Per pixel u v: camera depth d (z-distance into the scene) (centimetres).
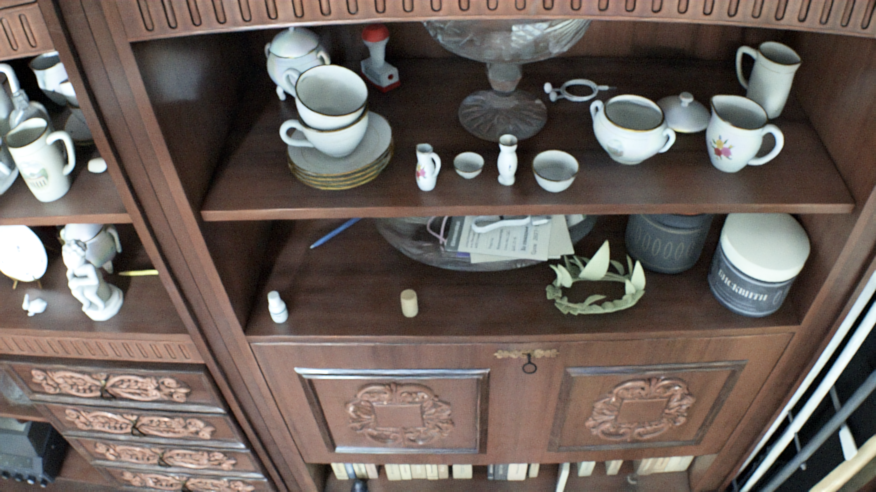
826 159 87.4
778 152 79.9
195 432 126.8
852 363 120.3
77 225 104.1
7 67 87.4
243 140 94.1
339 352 104.8
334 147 82.4
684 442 127.3
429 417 118.4
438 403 114.6
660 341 101.6
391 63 105.6
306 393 113.8
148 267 112.2
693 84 99.7
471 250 98.5
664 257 104.1
